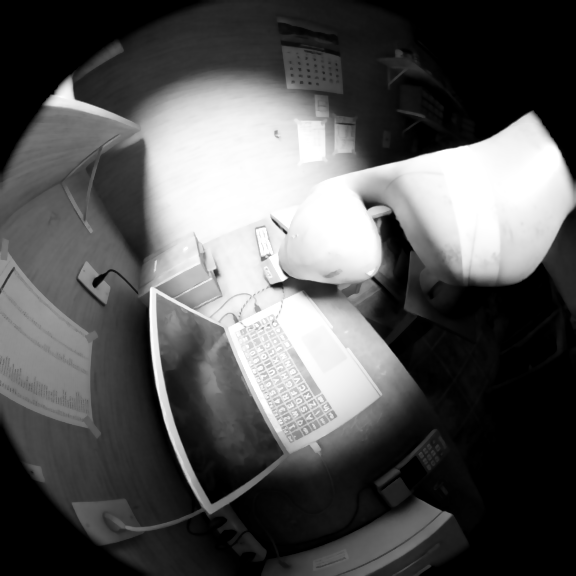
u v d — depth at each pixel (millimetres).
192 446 134
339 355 374
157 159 396
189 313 317
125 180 374
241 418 242
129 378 309
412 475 175
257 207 765
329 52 217
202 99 302
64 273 183
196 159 477
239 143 505
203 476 111
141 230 547
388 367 357
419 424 263
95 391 183
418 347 1057
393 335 860
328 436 290
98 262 327
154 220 555
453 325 419
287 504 201
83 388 155
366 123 589
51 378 88
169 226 612
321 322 426
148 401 333
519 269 51
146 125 275
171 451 269
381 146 735
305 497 210
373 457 245
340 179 212
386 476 192
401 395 314
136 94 153
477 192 56
